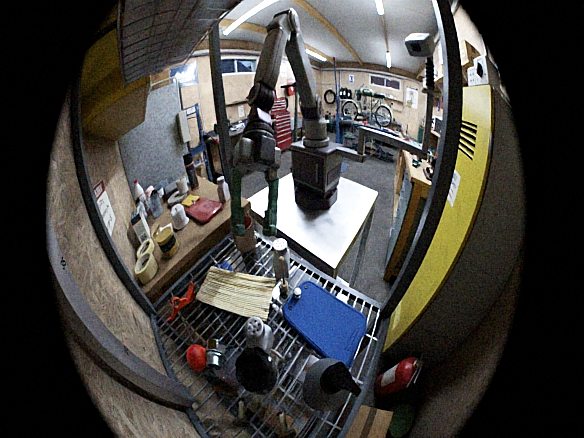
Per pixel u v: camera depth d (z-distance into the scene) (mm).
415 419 304
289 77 4248
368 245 1672
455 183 379
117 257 230
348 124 2840
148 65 122
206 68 2232
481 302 196
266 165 266
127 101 230
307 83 426
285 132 4095
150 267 390
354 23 1741
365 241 904
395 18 1026
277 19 234
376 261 1493
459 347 294
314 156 603
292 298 386
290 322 341
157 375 140
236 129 2753
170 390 145
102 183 251
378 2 740
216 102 407
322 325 327
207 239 555
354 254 1608
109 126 253
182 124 1033
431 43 131
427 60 190
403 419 341
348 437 353
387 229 1821
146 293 353
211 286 430
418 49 175
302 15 1757
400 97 4013
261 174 3379
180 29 95
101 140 258
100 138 245
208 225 599
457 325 323
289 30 270
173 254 481
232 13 1390
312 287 405
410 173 872
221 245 583
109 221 268
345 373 119
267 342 275
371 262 1496
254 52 2923
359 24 1721
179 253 488
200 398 290
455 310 333
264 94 262
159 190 858
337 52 3760
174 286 431
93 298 83
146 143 856
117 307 166
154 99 786
